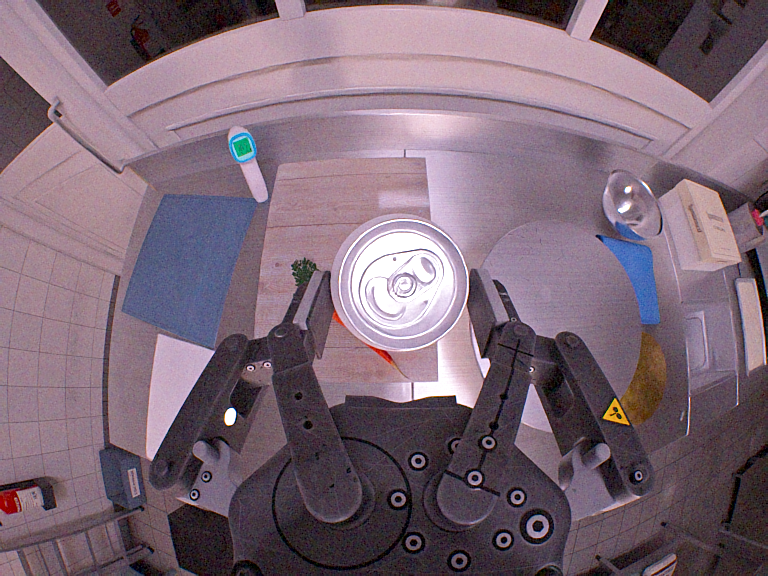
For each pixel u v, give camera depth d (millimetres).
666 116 406
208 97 482
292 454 52
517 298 324
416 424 63
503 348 80
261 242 488
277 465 55
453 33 366
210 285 470
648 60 703
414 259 112
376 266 113
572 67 380
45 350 787
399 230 114
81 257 1033
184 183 541
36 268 749
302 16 328
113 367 432
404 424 64
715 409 343
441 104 558
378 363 424
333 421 64
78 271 1058
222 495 52
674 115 382
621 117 473
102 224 911
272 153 524
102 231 976
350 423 65
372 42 395
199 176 543
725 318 420
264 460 389
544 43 346
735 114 241
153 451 387
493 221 483
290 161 535
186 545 816
